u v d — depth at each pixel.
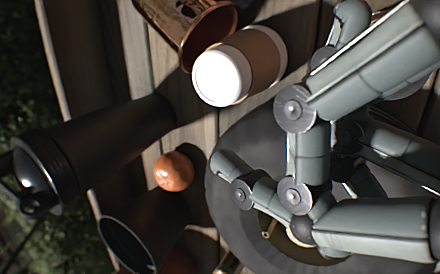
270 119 0.225
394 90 0.097
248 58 0.190
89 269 3.216
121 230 0.456
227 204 0.283
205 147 0.377
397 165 0.101
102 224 0.423
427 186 0.094
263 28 0.242
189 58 0.279
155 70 0.361
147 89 0.386
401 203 0.073
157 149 0.437
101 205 0.465
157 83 0.370
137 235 0.358
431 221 0.064
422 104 0.216
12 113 2.192
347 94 0.073
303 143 0.089
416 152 0.093
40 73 2.437
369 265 0.225
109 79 0.415
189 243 0.517
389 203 0.076
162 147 0.435
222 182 0.271
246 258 0.308
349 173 0.117
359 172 0.116
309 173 0.092
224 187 0.273
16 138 0.228
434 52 0.055
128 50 0.371
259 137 0.228
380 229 0.074
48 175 0.220
